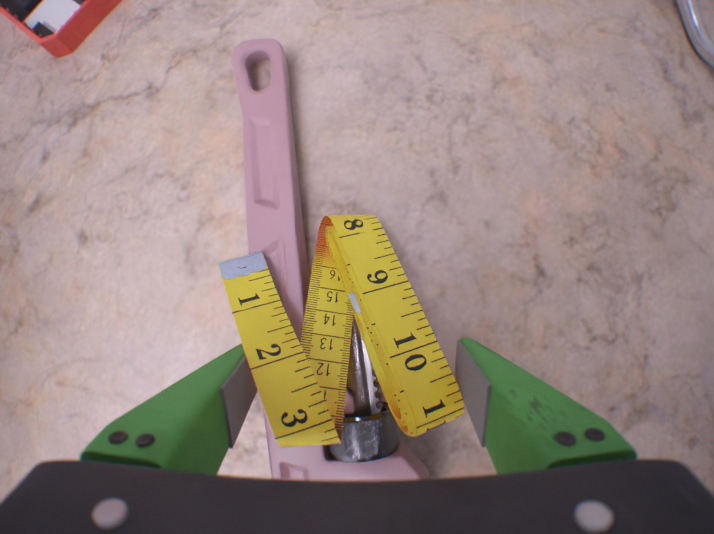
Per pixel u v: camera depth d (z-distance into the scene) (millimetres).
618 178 186
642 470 57
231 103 197
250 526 52
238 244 186
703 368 171
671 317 175
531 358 175
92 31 209
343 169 190
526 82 194
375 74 197
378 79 196
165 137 196
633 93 192
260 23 204
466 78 195
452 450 171
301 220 177
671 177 185
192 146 194
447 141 190
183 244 187
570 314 177
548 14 200
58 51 202
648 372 172
